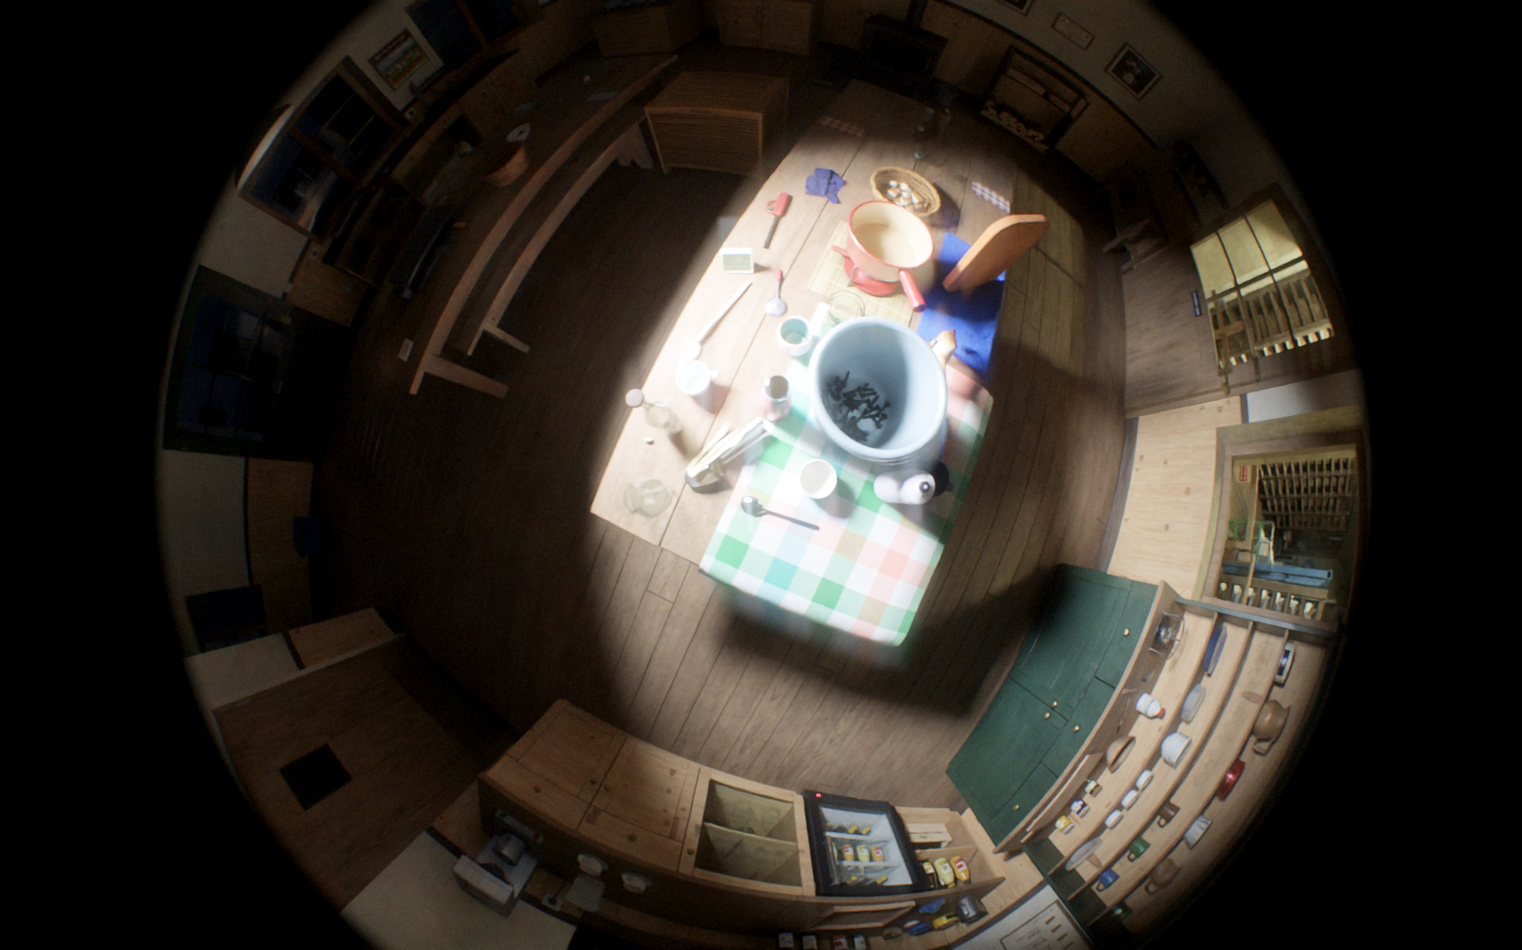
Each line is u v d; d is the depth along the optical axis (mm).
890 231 862
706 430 976
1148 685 799
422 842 402
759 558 960
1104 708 842
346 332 1573
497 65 966
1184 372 1099
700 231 1764
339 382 1695
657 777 1363
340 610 1674
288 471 1196
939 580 1708
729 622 1701
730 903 747
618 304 1749
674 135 1418
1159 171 851
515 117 1035
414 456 1724
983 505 1720
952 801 1654
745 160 1563
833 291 984
